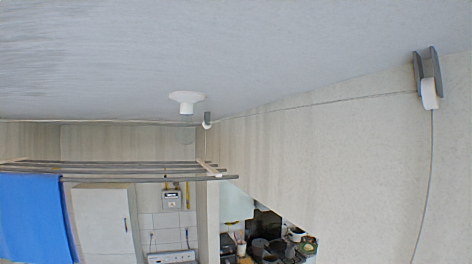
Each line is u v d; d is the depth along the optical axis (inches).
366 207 10.06
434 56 5.16
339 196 12.27
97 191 48.89
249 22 6.18
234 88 16.01
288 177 18.34
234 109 28.18
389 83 8.68
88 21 4.94
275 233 94.61
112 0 4.22
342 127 12.26
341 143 12.34
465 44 4.09
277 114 20.39
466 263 3.95
